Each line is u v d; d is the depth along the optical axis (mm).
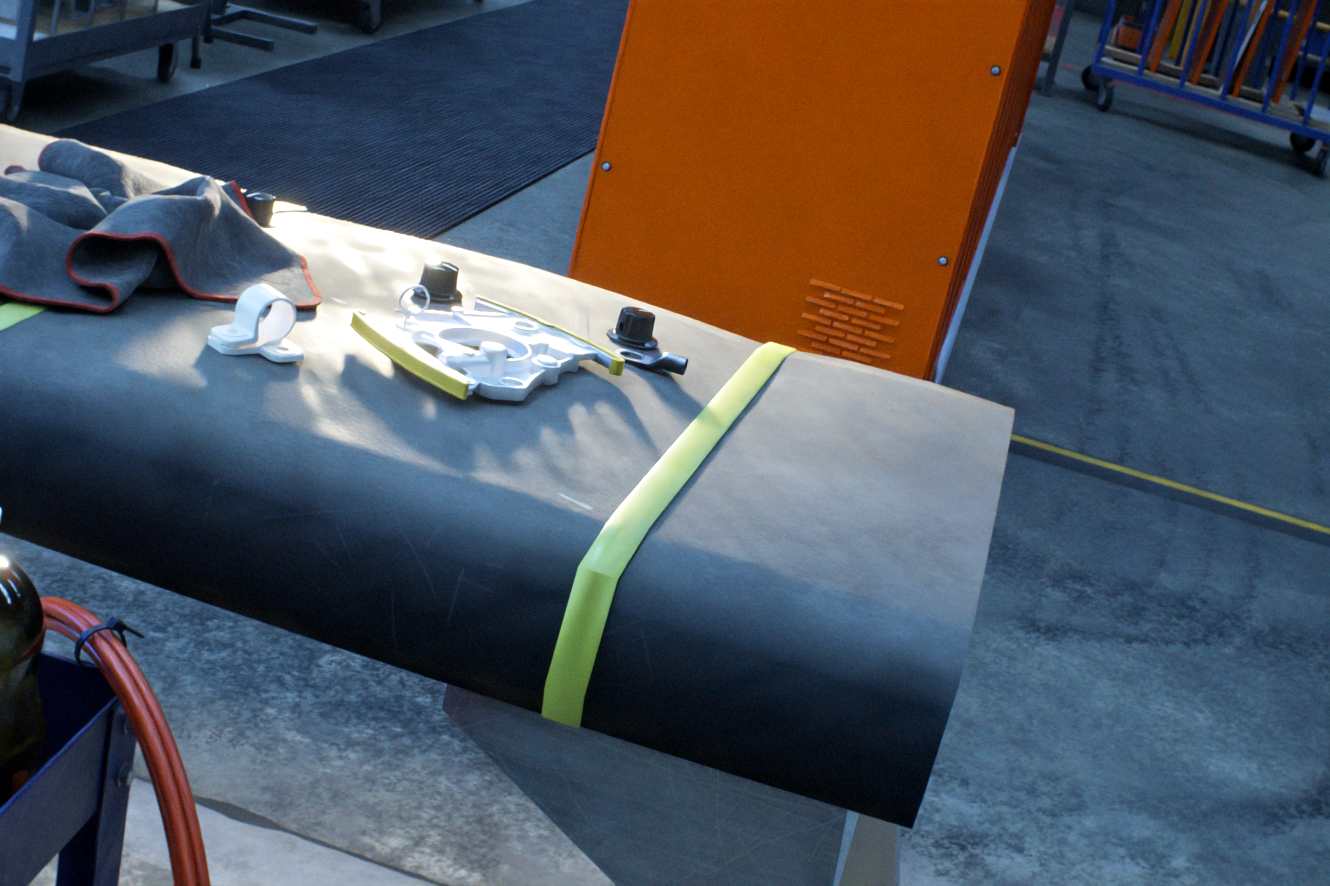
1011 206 6036
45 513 967
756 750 918
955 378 4143
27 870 802
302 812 2067
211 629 2394
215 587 960
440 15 6917
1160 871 2360
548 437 1041
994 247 5427
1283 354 5078
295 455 963
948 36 3048
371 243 1311
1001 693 2745
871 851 1405
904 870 2238
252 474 947
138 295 1105
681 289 3253
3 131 1372
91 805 863
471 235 4315
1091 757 2616
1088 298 5125
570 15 7501
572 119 5669
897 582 974
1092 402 4218
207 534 953
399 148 4872
